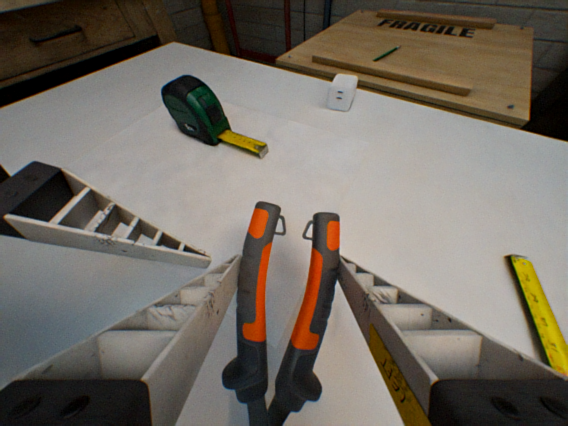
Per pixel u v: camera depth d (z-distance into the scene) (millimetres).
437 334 62
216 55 541
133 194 263
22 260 216
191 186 266
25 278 204
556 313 164
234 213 238
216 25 1148
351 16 798
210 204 247
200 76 468
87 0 527
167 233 118
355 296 100
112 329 66
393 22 727
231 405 142
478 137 295
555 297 171
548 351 147
